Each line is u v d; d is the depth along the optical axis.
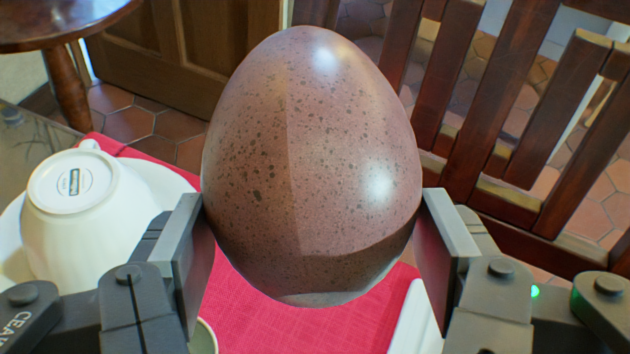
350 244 0.113
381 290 0.451
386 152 0.116
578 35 0.409
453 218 0.121
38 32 0.774
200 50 1.466
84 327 0.094
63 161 0.400
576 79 0.428
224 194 0.118
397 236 0.121
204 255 0.133
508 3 1.706
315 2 0.486
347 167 0.111
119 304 0.092
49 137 0.558
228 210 0.118
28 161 0.533
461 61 0.464
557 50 1.696
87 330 0.094
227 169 0.117
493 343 0.074
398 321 0.425
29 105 1.549
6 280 0.415
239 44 1.388
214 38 1.410
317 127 0.112
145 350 0.074
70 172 0.393
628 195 1.582
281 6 1.243
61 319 0.096
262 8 1.260
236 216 0.116
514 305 0.089
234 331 0.417
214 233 0.128
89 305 0.100
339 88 0.118
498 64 0.450
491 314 0.087
